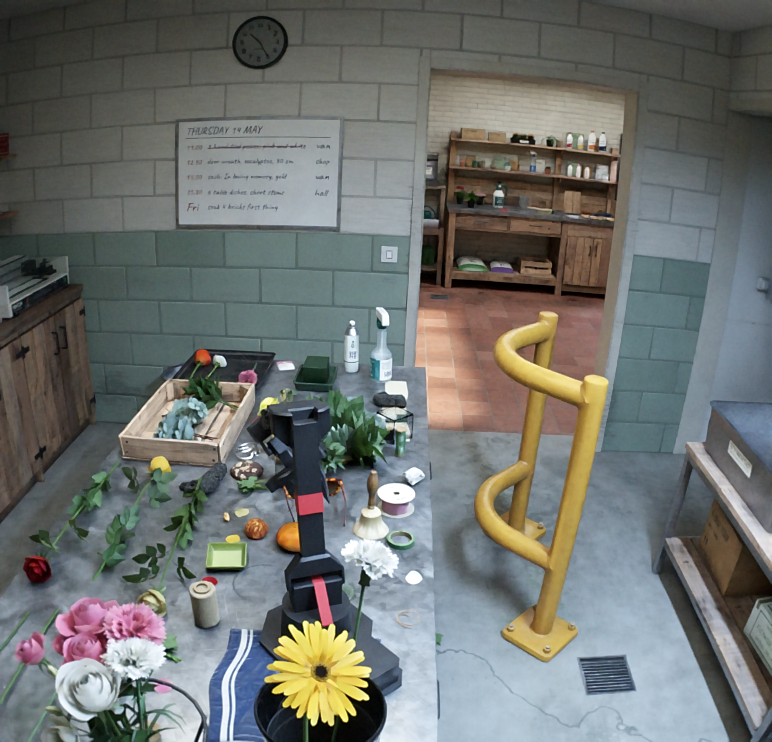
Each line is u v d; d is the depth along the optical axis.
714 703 1.976
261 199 3.312
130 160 3.250
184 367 2.275
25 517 2.841
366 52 3.027
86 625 0.605
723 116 3.054
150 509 1.511
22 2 2.578
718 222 3.274
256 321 3.583
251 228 3.389
